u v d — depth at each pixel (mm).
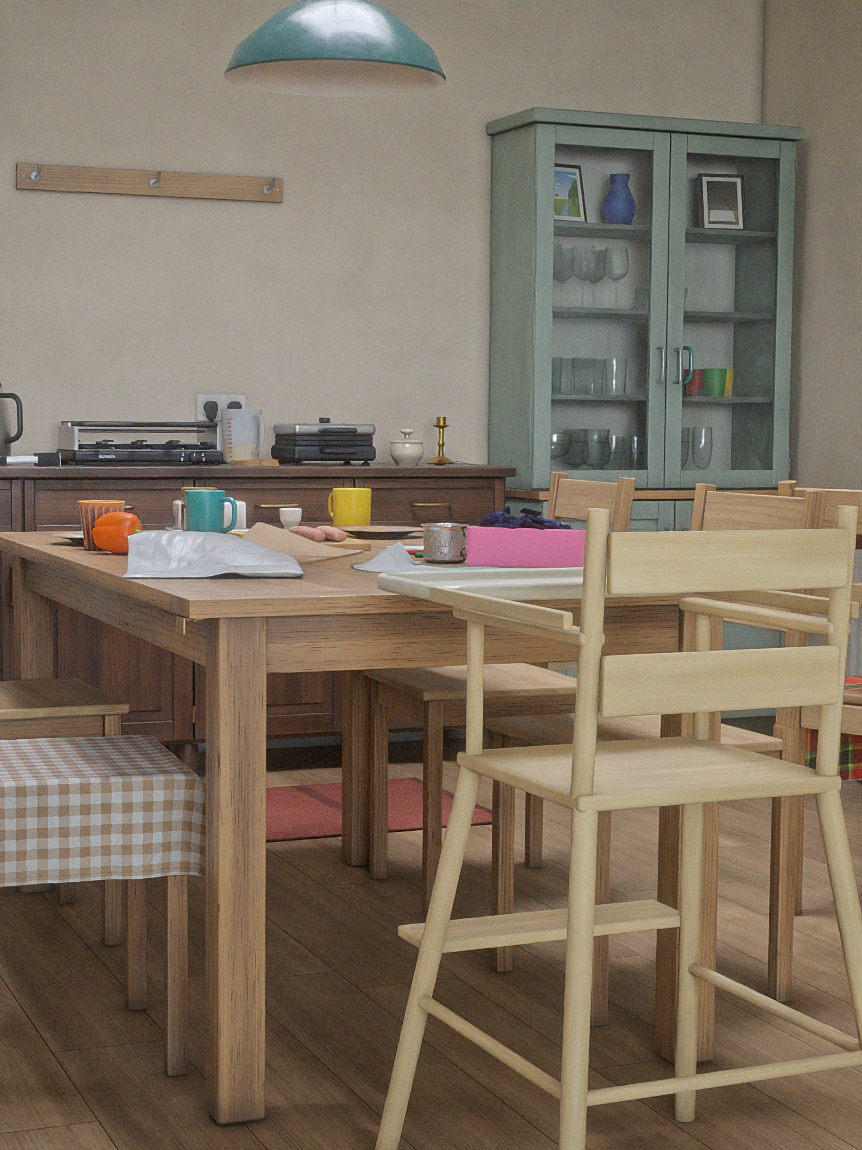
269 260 5902
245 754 2785
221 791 2775
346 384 6023
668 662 2276
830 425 6160
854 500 3853
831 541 2341
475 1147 2747
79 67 5648
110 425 5391
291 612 2763
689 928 2759
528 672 4252
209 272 5836
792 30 6312
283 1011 3365
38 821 2923
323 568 3284
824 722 2402
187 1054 3033
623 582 2230
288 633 2809
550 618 2271
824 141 6159
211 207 5824
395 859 4526
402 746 6075
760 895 4219
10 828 2909
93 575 3249
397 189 6037
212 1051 2830
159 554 3192
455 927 2693
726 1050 3181
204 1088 2976
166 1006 3025
